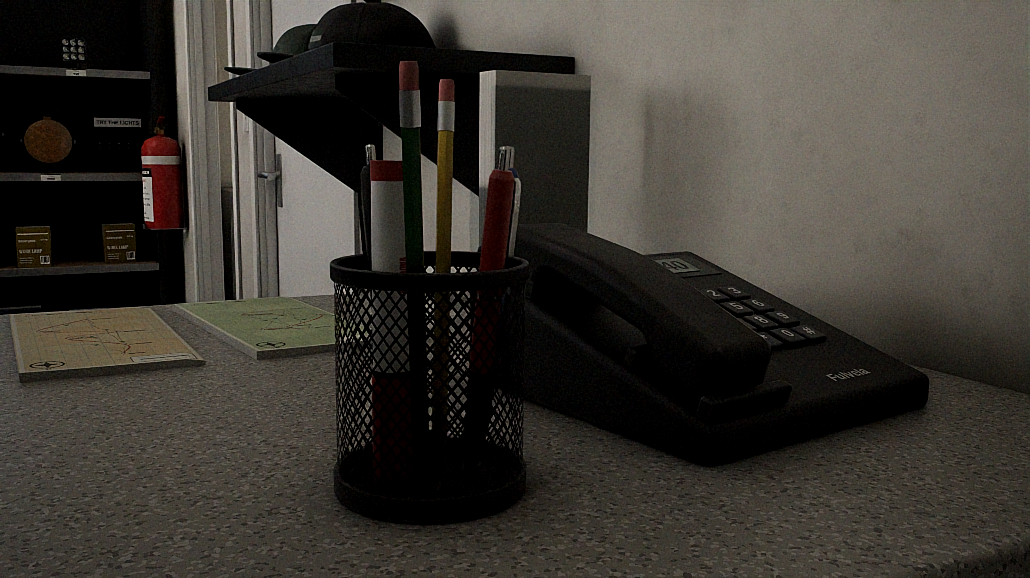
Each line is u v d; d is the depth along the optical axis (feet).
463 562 1.066
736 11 2.631
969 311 2.015
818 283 2.408
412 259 1.134
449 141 1.353
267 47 8.524
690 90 2.837
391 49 3.117
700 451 1.393
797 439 1.512
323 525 1.167
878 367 1.723
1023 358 1.909
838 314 2.352
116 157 13.949
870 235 2.246
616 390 1.533
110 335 2.247
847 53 2.278
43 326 2.343
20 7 13.359
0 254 13.668
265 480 1.323
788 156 2.479
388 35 4.189
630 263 1.628
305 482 1.317
